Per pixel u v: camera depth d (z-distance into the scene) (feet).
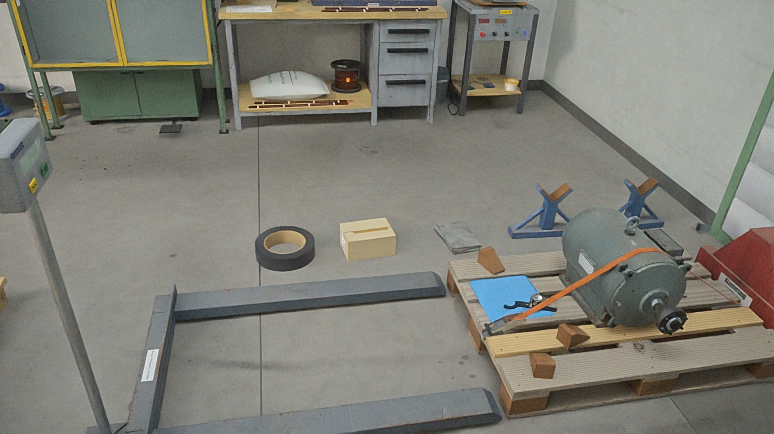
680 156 11.571
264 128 14.060
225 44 14.905
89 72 13.086
